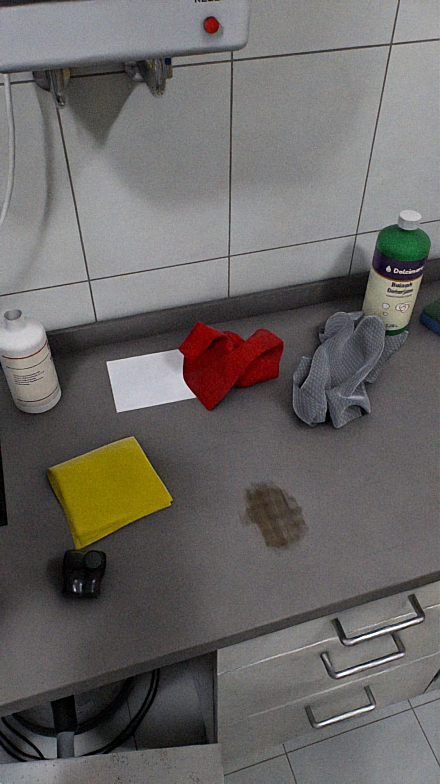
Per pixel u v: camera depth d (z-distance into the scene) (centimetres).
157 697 157.8
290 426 106.6
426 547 91.7
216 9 61.6
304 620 87.0
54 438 104.0
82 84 86.9
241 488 98.0
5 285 105.2
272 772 147.2
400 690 139.8
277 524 93.8
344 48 94.4
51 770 70.7
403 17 93.9
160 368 115.2
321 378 105.0
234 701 109.4
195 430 105.6
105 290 112.0
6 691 77.4
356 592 86.9
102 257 107.1
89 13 58.6
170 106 92.6
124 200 100.9
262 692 110.6
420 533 93.2
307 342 120.6
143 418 107.2
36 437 104.0
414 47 97.7
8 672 79.0
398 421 107.7
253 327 123.2
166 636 82.3
